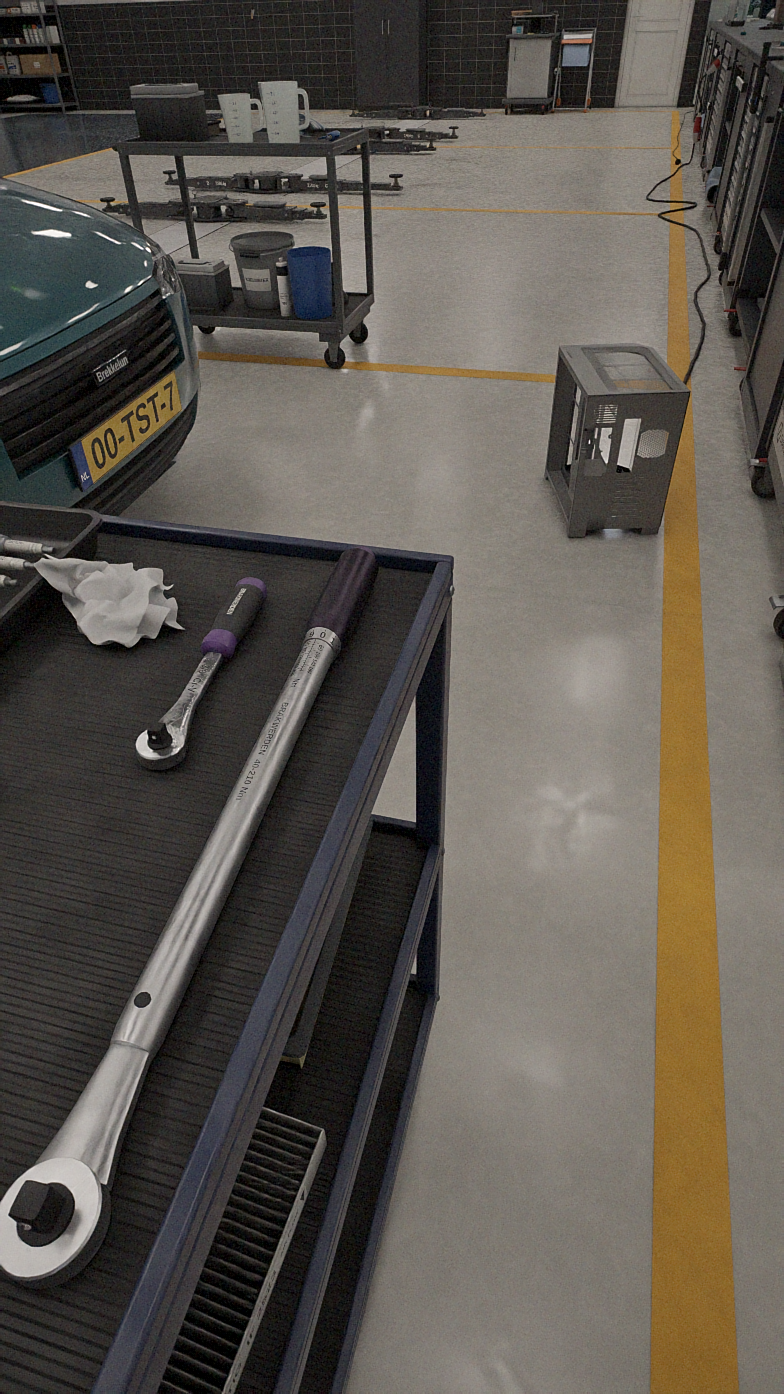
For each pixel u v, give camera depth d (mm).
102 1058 358
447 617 671
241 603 595
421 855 873
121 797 478
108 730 523
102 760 502
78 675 567
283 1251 587
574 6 11420
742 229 3692
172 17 12754
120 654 585
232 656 580
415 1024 1070
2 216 2097
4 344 1682
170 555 690
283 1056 697
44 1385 273
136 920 412
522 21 11673
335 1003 746
